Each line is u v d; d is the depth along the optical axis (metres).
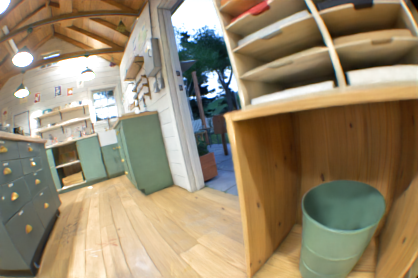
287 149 0.538
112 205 1.377
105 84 2.950
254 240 0.409
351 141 0.393
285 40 0.311
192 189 1.447
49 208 0.883
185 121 1.406
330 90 0.216
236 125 0.359
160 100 1.562
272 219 0.473
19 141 0.601
